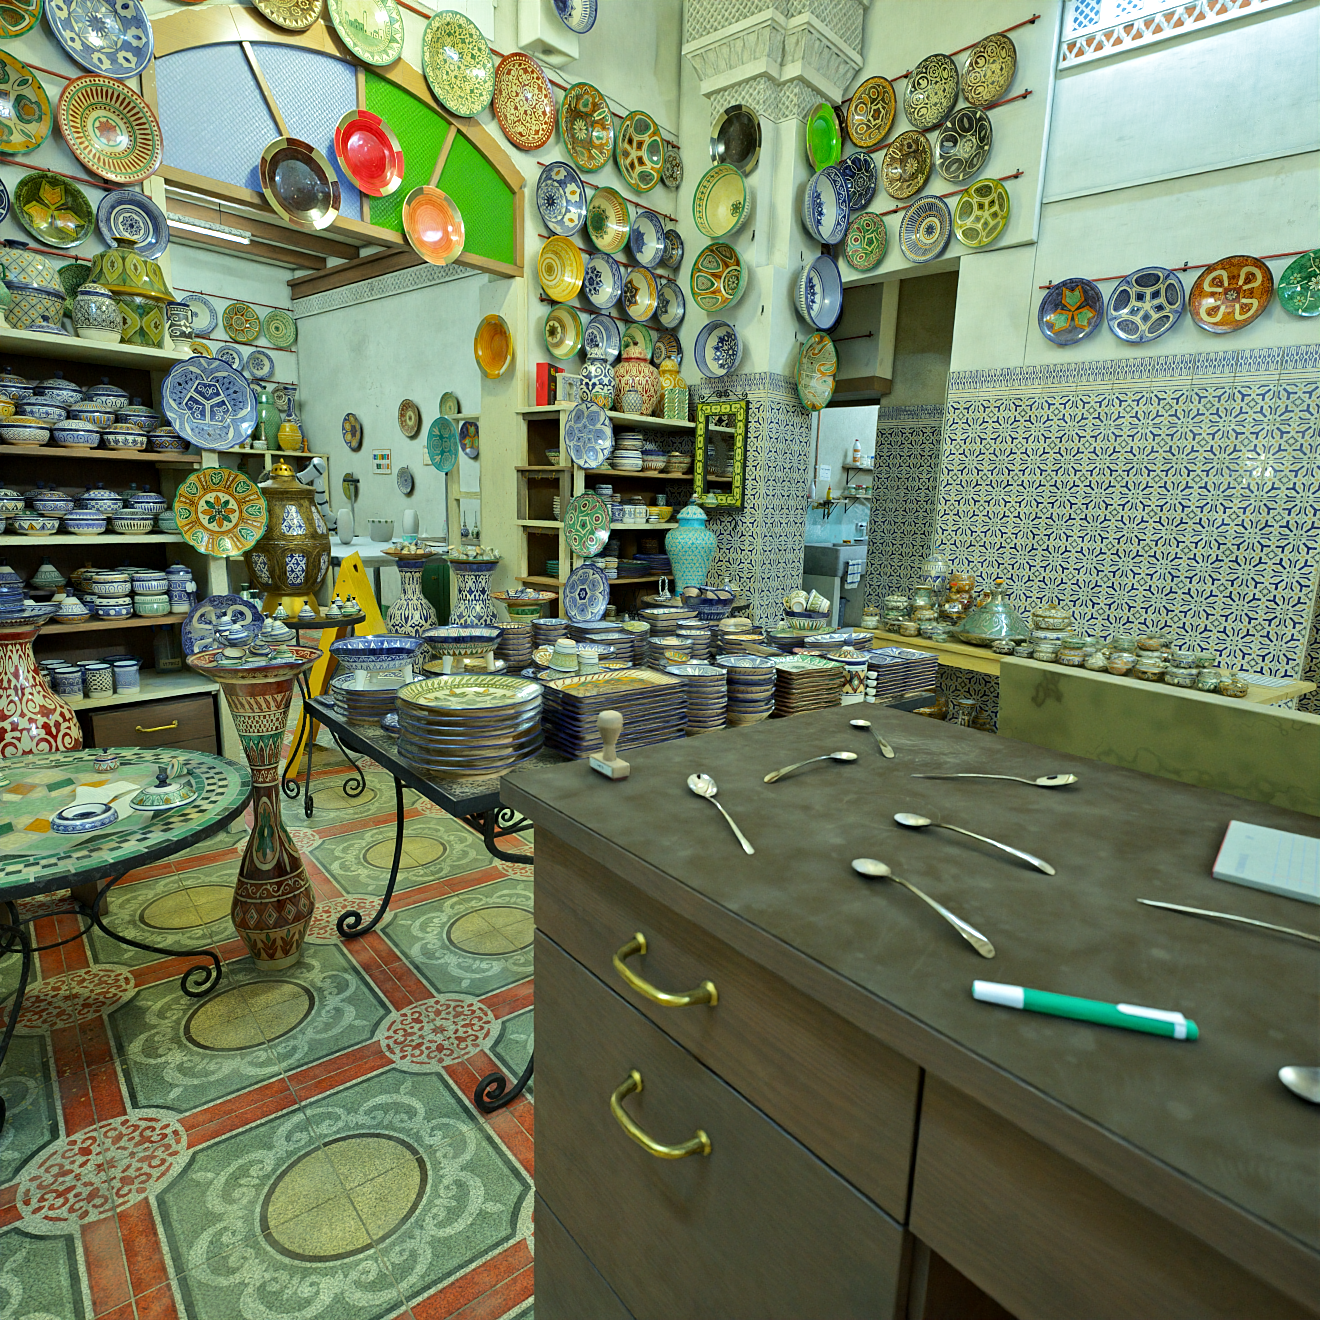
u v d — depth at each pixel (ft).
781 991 2.025
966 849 2.408
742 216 13.538
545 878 2.905
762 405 14.299
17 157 8.503
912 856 2.348
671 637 7.952
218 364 8.818
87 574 8.760
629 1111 2.627
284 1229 4.629
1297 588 10.957
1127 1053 1.523
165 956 7.260
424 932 7.785
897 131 13.914
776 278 13.947
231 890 8.475
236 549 9.271
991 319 13.077
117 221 9.152
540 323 13.816
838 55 13.837
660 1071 2.469
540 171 13.356
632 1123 2.371
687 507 13.946
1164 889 2.191
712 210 14.215
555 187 13.469
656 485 16.521
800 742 3.428
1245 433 11.108
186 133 9.630
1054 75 12.030
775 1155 2.103
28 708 7.216
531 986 6.983
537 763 5.611
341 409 26.380
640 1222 2.643
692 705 6.157
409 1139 5.298
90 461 9.352
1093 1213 1.460
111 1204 4.755
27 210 8.538
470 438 22.090
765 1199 2.151
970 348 13.346
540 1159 3.161
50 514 8.334
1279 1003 1.694
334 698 6.399
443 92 11.680
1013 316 12.858
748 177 13.932
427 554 14.619
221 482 9.072
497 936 7.754
